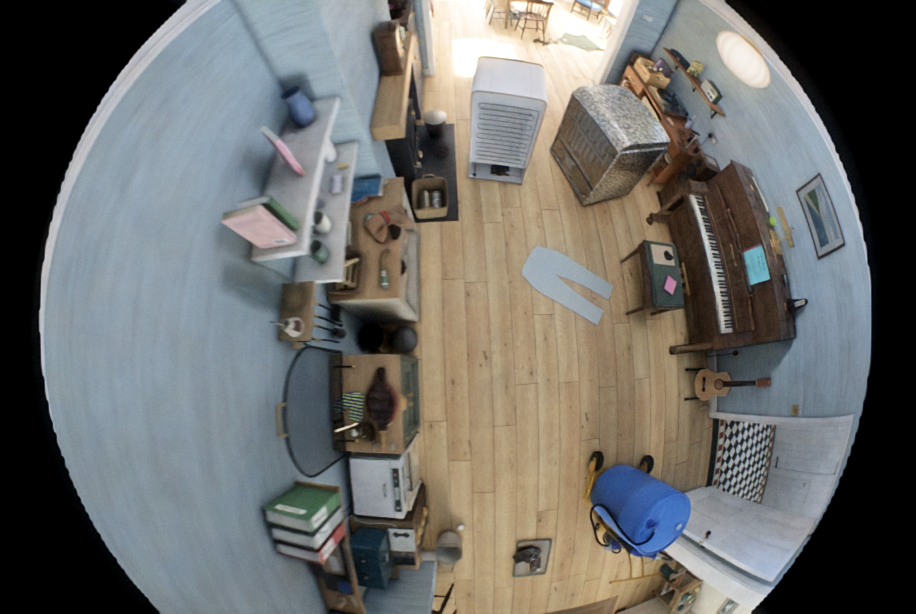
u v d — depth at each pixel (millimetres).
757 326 1442
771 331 1284
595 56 3172
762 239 1291
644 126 1734
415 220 2624
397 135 1485
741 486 2071
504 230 2606
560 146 2535
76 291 191
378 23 1243
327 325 1630
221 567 461
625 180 2263
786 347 1290
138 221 383
